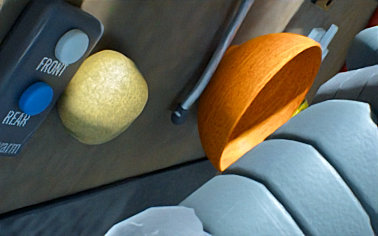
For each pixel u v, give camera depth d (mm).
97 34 301
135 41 364
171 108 465
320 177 64
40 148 357
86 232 475
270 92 524
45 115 311
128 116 324
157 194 547
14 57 271
